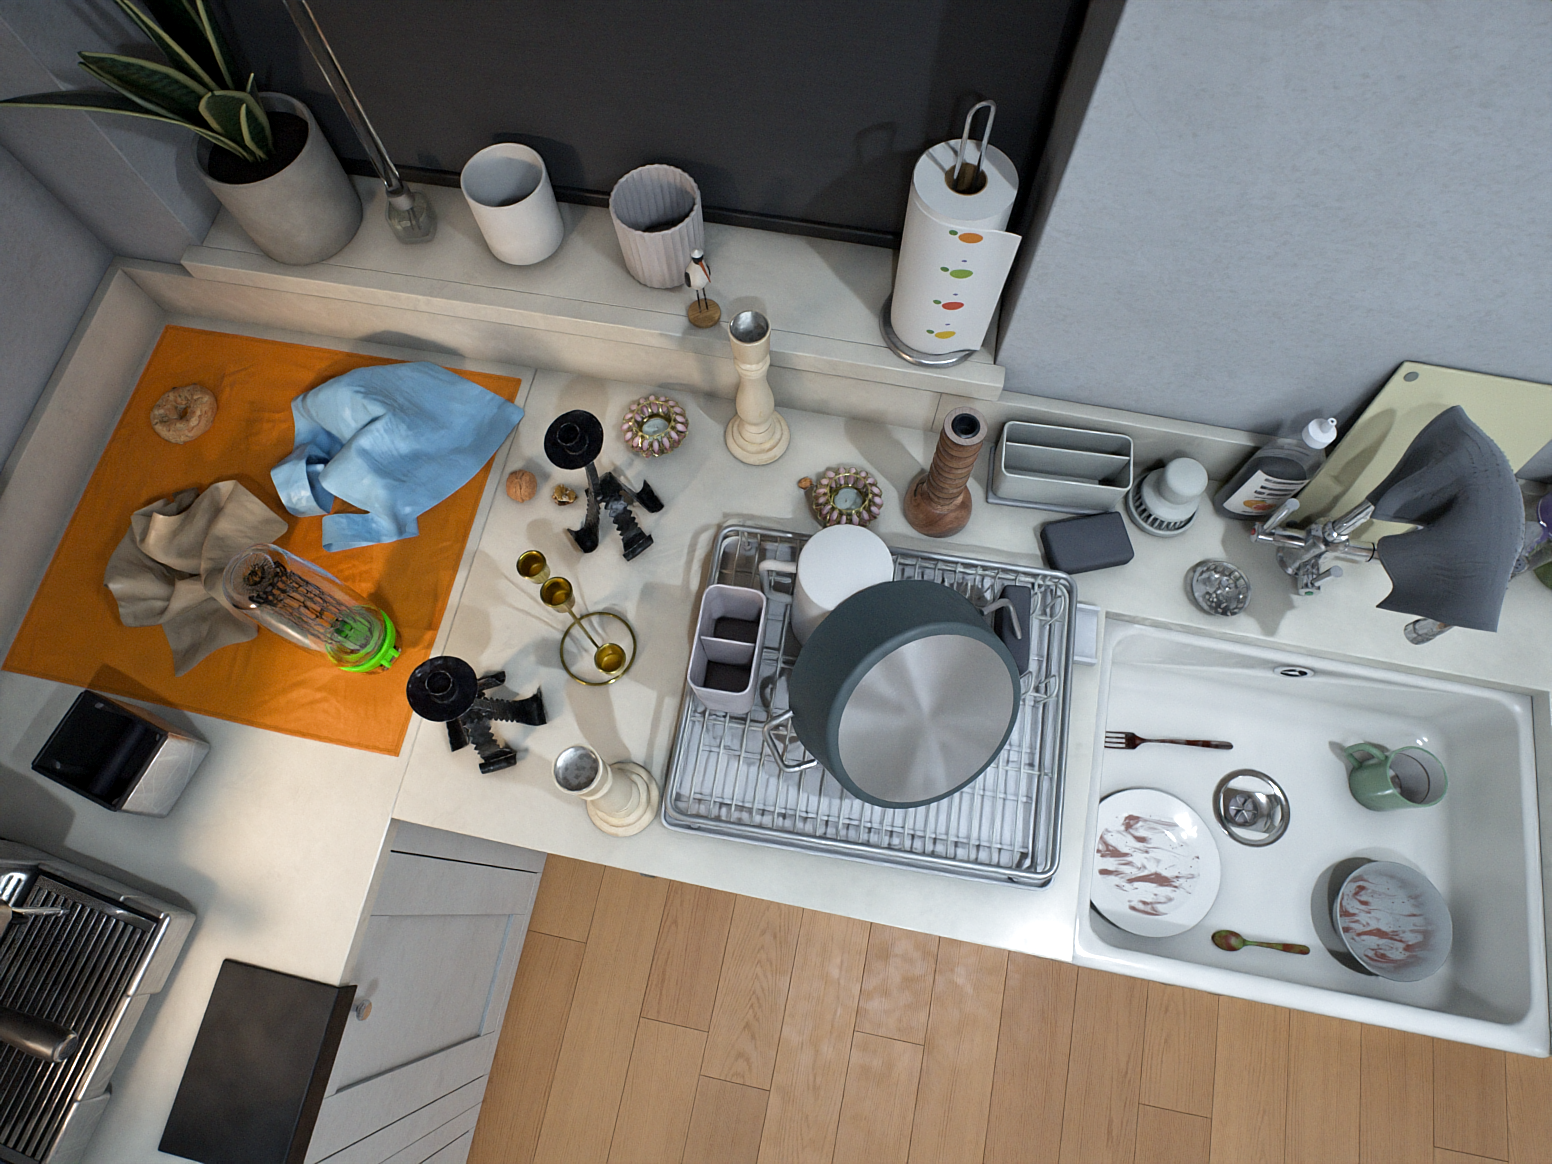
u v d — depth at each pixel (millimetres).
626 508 1138
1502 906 1102
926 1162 1763
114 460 1265
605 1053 1842
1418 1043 1803
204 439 1272
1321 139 723
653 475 1234
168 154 1115
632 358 1219
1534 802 1094
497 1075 1834
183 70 938
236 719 1139
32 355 1166
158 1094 1002
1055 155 882
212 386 1300
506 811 1095
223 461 1259
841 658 899
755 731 1114
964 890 1051
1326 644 1133
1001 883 1034
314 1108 1017
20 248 1121
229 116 976
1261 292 897
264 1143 979
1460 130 689
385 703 1141
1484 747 1184
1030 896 1047
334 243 1168
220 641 1144
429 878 1306
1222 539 1182
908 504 1183
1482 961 1116
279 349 1317
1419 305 867
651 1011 1866
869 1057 1827
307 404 1221
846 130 1001
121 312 1269
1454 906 1183
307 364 1307
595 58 974
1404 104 680
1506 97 657
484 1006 1680
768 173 1085
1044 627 1115
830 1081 1815
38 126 1025
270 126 1097
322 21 995
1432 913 1171
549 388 1282
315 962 1044
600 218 1190
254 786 1112
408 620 1176
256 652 1167
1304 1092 1782
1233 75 688
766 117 1006
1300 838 1248
